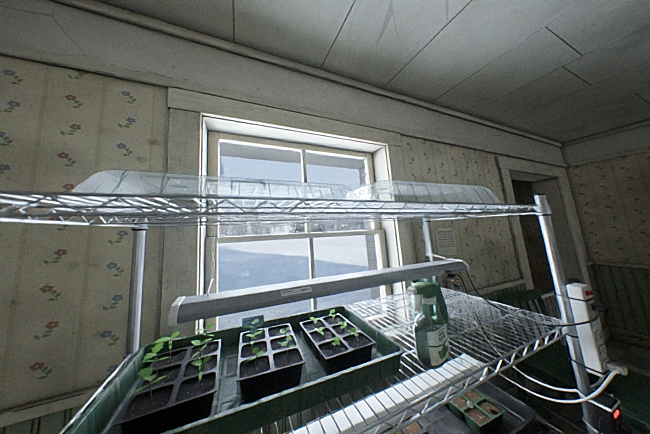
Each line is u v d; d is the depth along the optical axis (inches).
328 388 13.59
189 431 10.53
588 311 21.25
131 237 24.53
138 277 21.37
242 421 11.52
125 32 27.83
